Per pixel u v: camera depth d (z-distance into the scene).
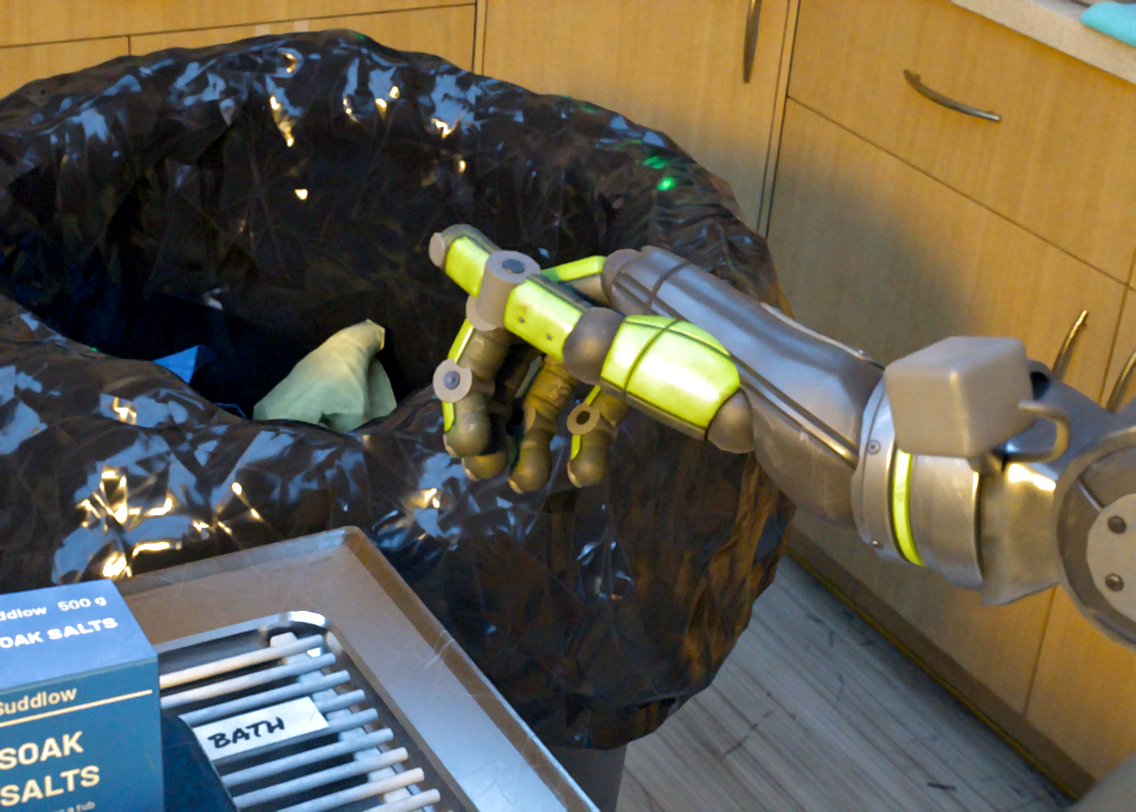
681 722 2.356
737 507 1.210
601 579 1.132
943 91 2.191
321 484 1.048
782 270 2.526
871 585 2.482
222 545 1.039
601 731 1.197
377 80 1.499
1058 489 0.488
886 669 2.489
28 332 1.116
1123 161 1.972
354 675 0.910
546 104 1.478
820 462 0.524
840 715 2.395
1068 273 2.070
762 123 2.476
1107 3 1.926
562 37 2.498
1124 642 0.492
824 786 2.270
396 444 1.076
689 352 0.539
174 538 1.034
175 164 1.493
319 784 0.831
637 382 0.543
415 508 1.074
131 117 1.450
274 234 1.561
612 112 1.468
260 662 0.907
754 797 2.242
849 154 2.360
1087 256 2.041
